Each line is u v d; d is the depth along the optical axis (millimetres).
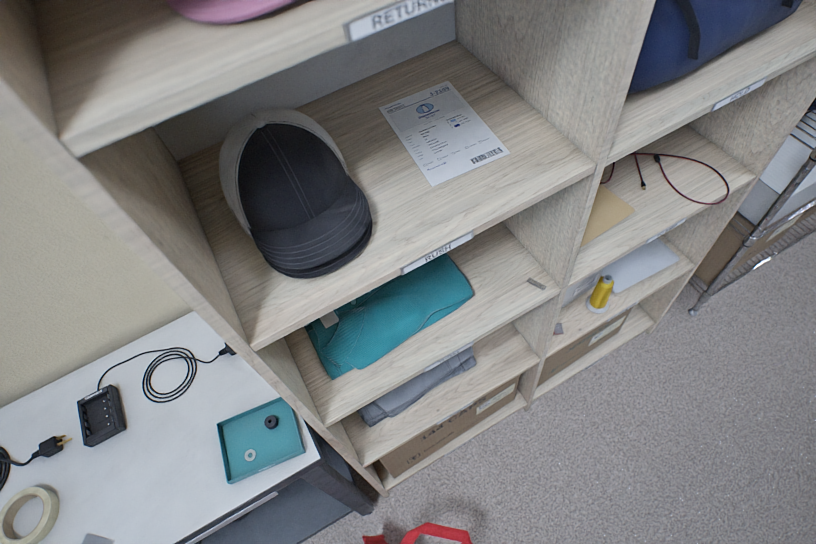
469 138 813
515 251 1141
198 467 950
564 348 1583
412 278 1086
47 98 369
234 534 1525
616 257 1108
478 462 1755
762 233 1538
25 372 1052
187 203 744
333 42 399
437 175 777
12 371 1032
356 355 1023
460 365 1401
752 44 871
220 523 956
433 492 1718
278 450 951
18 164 745
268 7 392
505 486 1704
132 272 1003
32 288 913
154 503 922
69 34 425
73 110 365
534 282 1092
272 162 637
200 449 969
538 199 747
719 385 1811
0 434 1028
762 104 1092
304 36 385
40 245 859
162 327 1128
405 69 930
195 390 1037
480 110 848
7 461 983
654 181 1209
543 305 1206
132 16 430
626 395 1827
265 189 647
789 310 1937
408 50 933
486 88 878
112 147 481
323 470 1108
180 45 397
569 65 705
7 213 790
